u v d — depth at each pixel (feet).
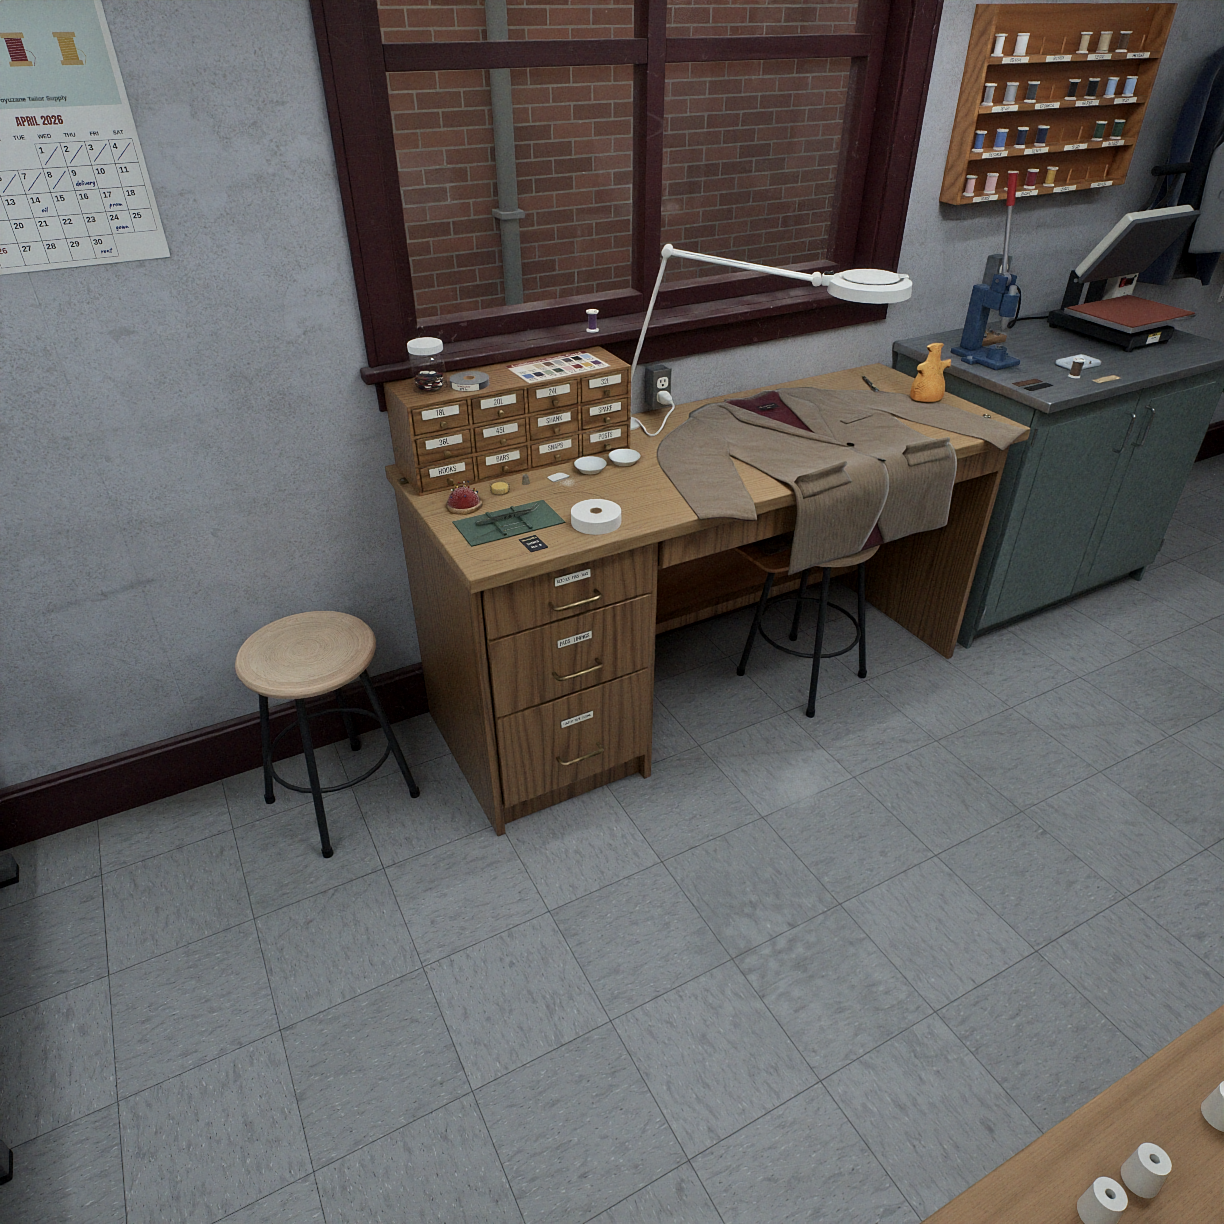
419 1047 5.886
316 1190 5.179
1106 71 8.676
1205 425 9.397
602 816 7.550
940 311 9.296
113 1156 5.332
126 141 5.344
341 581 7.543
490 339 7.255
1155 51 8.595
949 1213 2.609
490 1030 5.982
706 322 7.804
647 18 6.655
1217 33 9.180
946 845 7.289
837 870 7.080
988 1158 5.320
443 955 6.452
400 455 6.925
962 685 8.990
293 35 5.480
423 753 8.183
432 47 6.073
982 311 8.537
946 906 6.798
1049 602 9.712
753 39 7.115
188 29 5.226
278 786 7.840
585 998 6.174
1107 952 6.469
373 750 8.216
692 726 8.485
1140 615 10.010
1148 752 8.188
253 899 6.855
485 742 6.811
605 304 7.671
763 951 6.478
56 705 6.904
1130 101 8.766
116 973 6.334
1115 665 9.258
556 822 7.495
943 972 6.337
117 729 7.249
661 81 6.930
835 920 6.696
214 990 6.225
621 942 6.540
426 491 6.748
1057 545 9.177
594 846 7.282
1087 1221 2.576
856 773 7.968
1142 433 8.875
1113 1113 2.843
